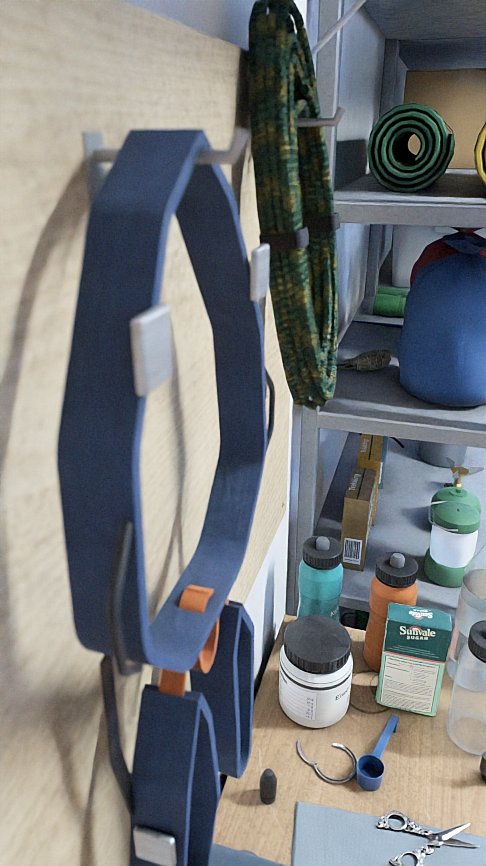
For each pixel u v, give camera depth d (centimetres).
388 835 79.5
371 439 144.3
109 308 29.4
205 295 45.4
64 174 32.1
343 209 91.6
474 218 87.0
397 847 78.1
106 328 29.3
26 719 35.0
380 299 159.5
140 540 30.1
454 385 103.8
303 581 102.3
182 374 51.3
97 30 33.3
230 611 51.6
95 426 28.9
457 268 101.8
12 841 35.2
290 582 128.6
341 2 81.2
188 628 43.5
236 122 56.3
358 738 92.5
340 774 87.3
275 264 60.0
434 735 92.9
